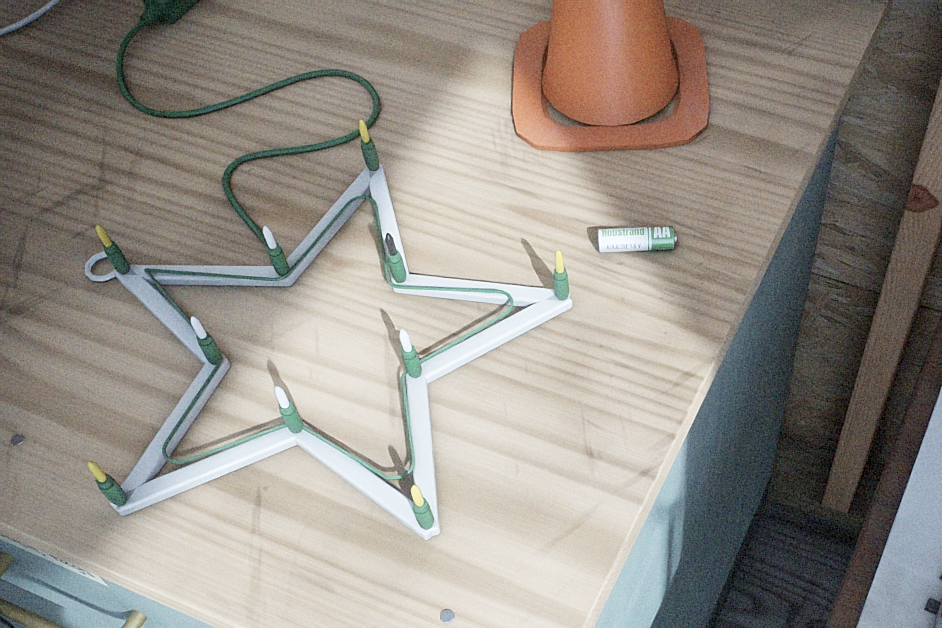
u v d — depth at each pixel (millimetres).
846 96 794
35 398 665
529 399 653
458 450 636
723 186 738
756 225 719
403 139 771
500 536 606
